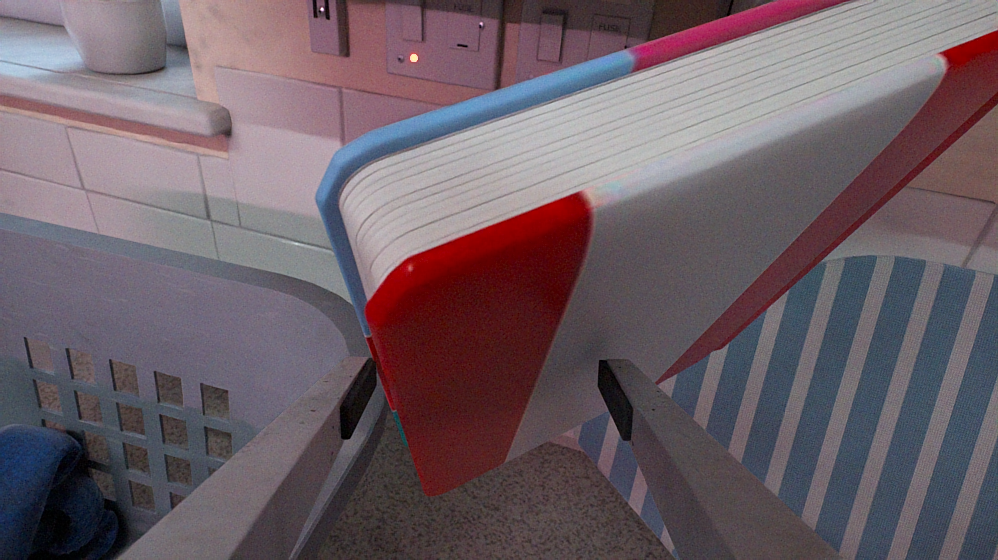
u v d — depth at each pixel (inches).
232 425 15.15
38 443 15.39
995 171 14.46
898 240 15.59
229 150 20.78
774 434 16.03
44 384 23.08
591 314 4.87
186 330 14.37
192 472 16.14
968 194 14.88
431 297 3.26
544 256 3.49
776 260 6.54
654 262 4.48
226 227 22.67
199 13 18.89
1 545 13.86
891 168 5.56
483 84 16.77
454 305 3.44
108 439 16.46
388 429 22.57
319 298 13.23
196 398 15.10
